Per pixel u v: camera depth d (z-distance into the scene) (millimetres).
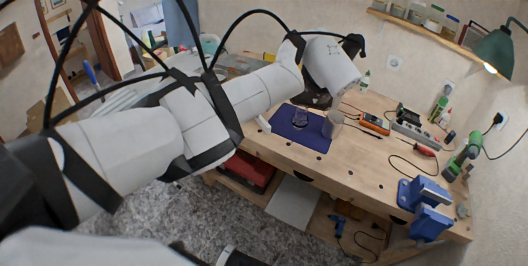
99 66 3255
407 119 765
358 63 947
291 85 285
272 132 716
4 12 666
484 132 504
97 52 2656
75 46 2674
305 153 647
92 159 118
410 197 479
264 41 1200
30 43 1204
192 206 1353
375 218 1039
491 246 241
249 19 1154
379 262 814
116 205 138
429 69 718
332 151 654
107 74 2890
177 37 1334
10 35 827
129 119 169
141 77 185
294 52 290
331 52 292
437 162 573
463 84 622
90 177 109
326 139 694
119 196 140
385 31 763
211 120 242
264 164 1154
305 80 373
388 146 669
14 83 1152
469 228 362
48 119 94
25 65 1240
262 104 284
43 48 1405
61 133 105
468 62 553
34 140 82
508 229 199
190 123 227
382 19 734
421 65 736
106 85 2689
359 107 850
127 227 1159
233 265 893
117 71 2634
